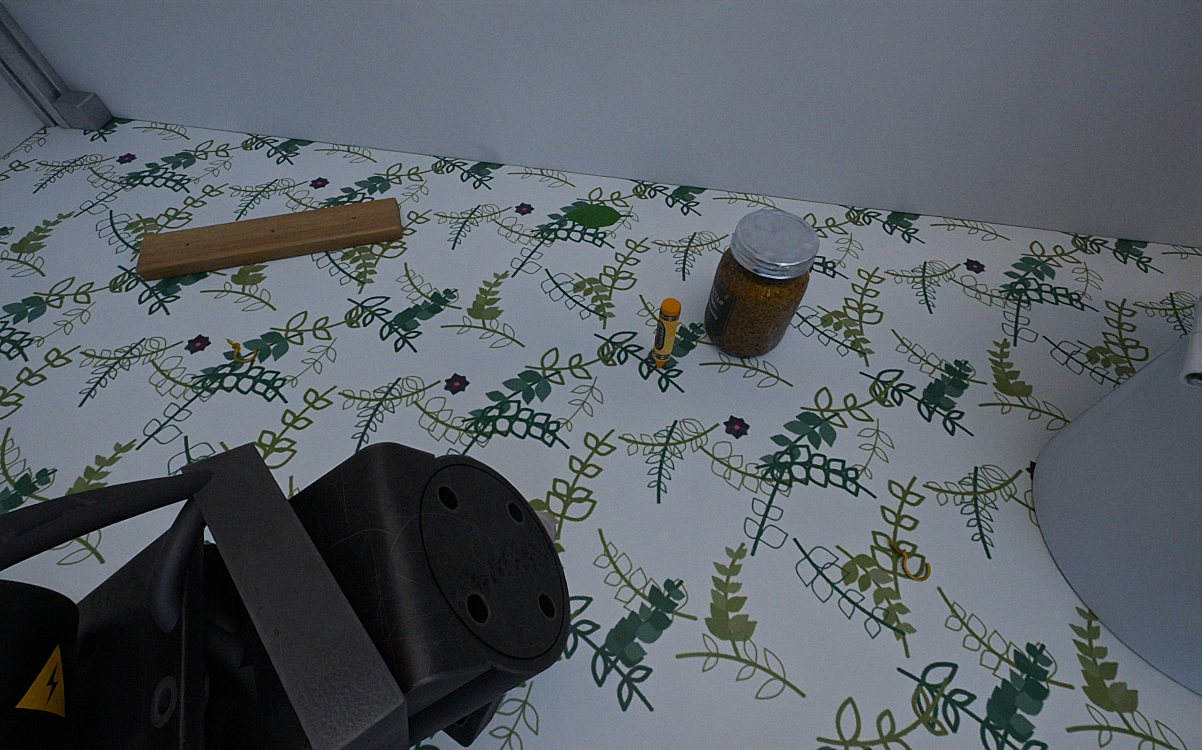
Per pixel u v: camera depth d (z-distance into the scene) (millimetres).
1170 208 609
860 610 405
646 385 516
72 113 713
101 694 114
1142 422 362
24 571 408
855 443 485
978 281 604
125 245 609
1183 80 507
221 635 116
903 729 363
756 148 633
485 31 576
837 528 440
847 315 572
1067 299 591
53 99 708
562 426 489
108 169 686
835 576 418
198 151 712
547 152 683
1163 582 349
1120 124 547
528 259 610
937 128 580
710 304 511
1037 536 440
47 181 670
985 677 381
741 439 485
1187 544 330
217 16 611
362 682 92
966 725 365
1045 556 431
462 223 642
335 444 474
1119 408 391
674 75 580
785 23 523
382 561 109
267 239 593
